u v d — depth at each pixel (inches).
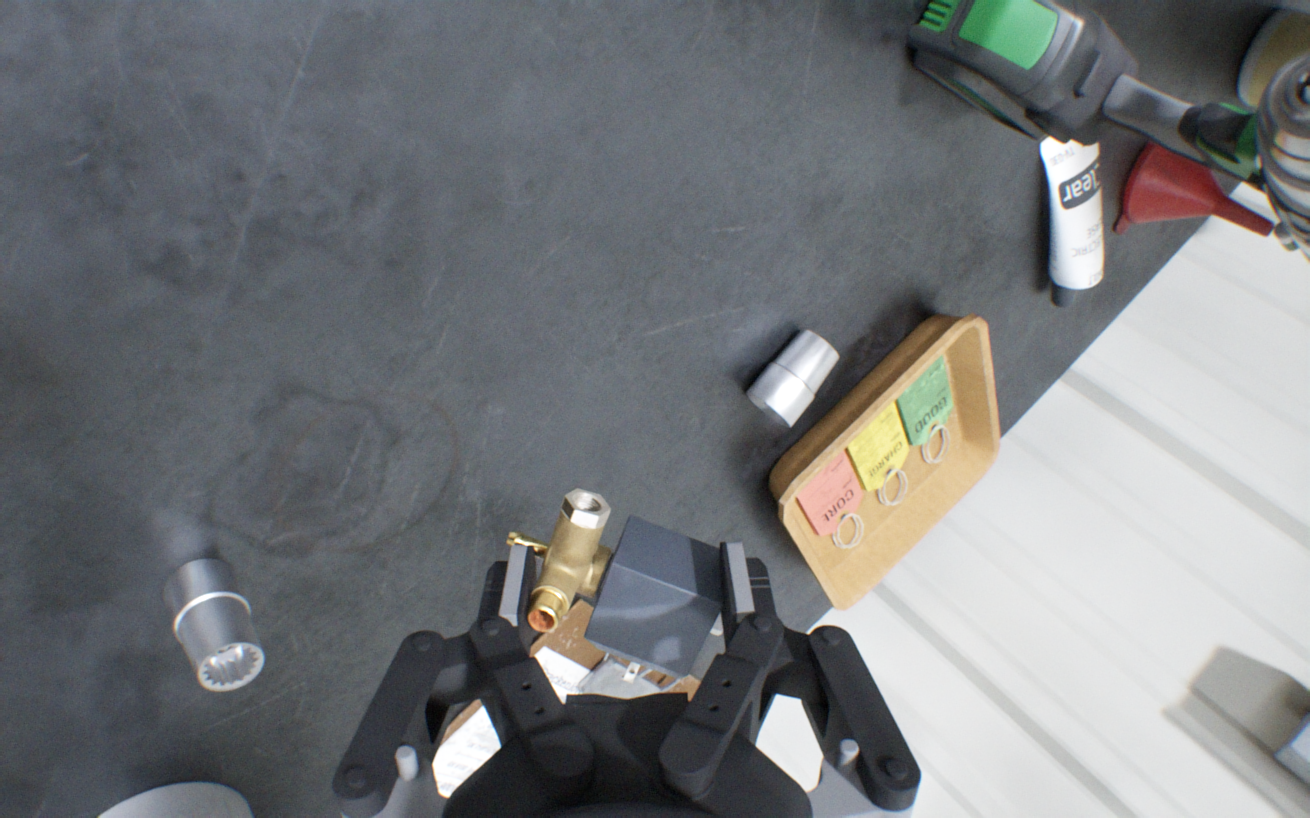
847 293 19.42
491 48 11.48
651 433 18.17
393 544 15.65
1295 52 23.57
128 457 11.63
